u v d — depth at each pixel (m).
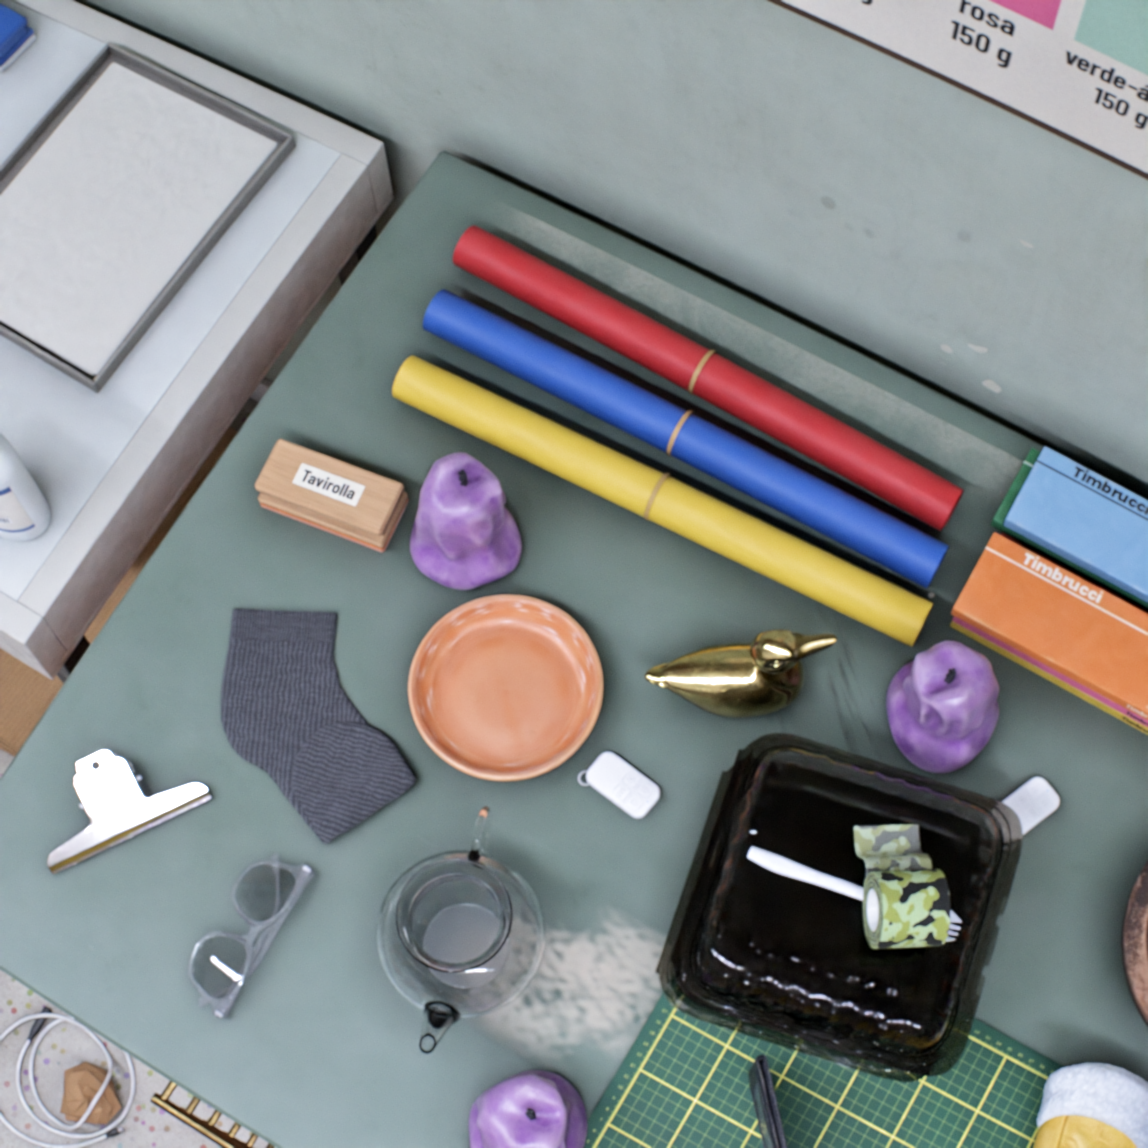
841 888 1.428
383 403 1.750
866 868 1.413
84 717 1.646
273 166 1.884
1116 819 1.592
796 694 1.607
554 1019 1.543
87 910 1.583
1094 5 1.219
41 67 1.952
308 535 1.704
